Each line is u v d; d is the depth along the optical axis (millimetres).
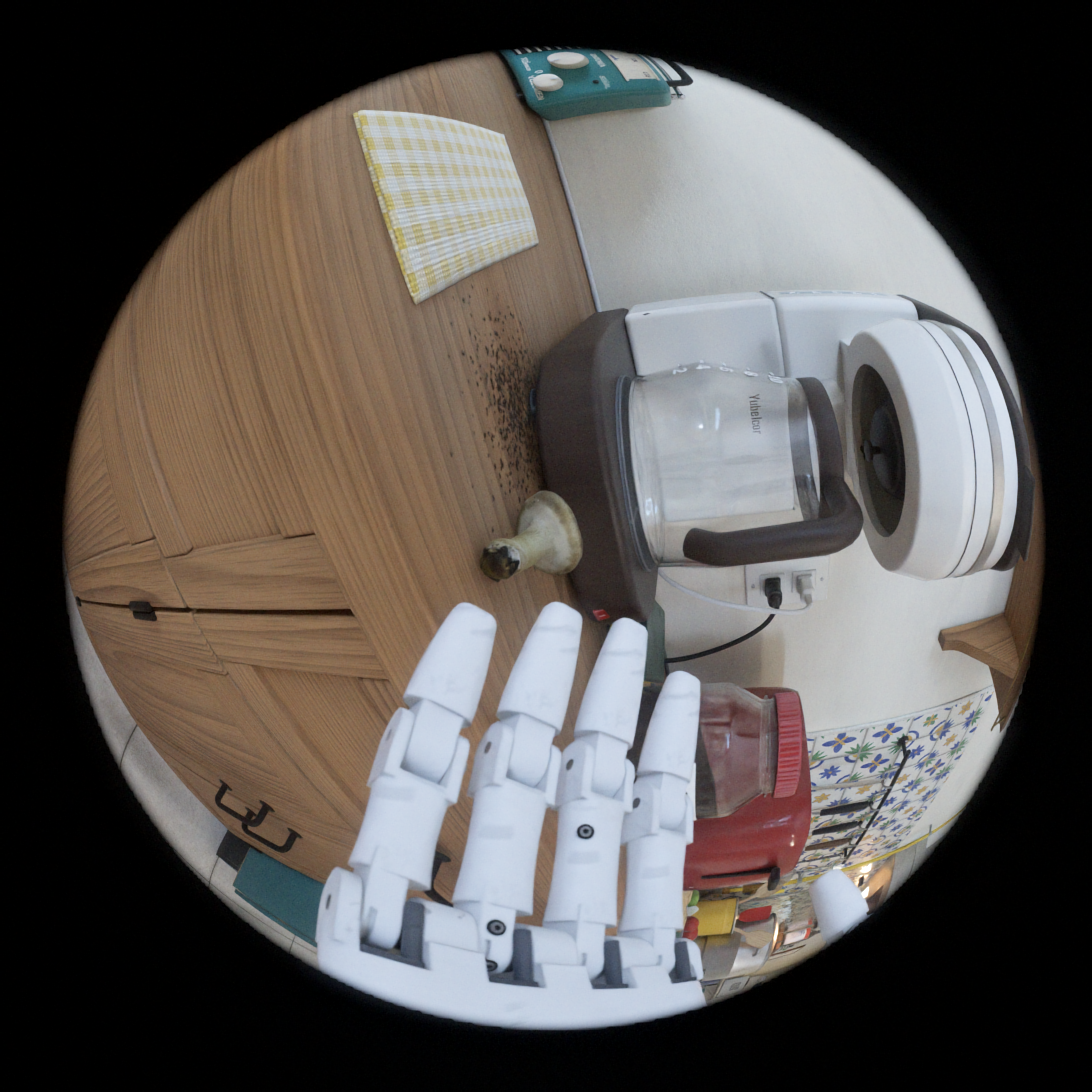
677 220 440
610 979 61
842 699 702
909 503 237
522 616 241
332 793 321
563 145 415
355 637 209
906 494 241
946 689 644
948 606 573
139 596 270
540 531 222
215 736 369
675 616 691
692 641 706
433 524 173
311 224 110
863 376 304
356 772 298
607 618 319
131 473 208
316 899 624
